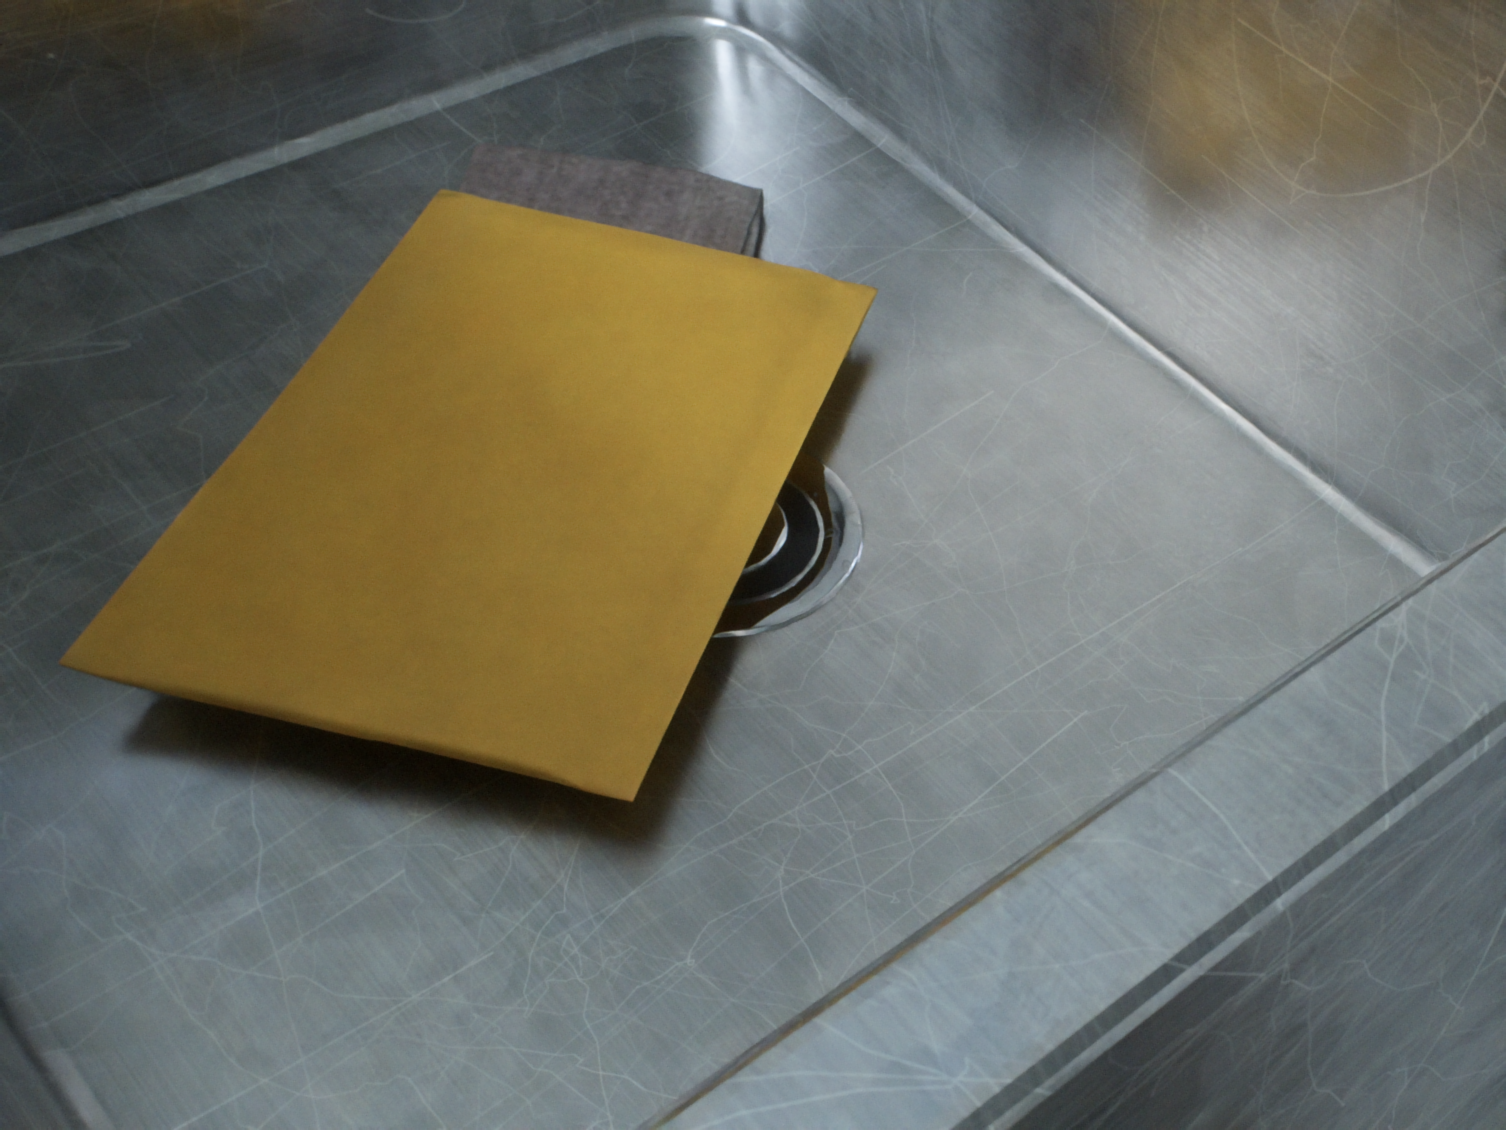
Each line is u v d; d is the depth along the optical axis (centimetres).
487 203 64.1
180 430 58.4
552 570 53.2
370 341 59.0
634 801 51.0
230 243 64.1
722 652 54.7
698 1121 18.5
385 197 66.5
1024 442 61.6
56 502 56.0
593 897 49.0
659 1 74.2
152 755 50.6
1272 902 21.1
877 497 59.3
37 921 47.2
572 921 48.4
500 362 58.7
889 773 52.4
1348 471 60.4
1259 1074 25.2
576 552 53.7
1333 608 58.0
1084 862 20.9
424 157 68.2
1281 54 53.9
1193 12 55.8
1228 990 21.6
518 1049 46.0
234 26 63.6
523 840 49.9
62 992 46.0
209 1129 44.1
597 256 62.4
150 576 52.0
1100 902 20.6
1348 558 59.5
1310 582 58.6
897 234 68.0
